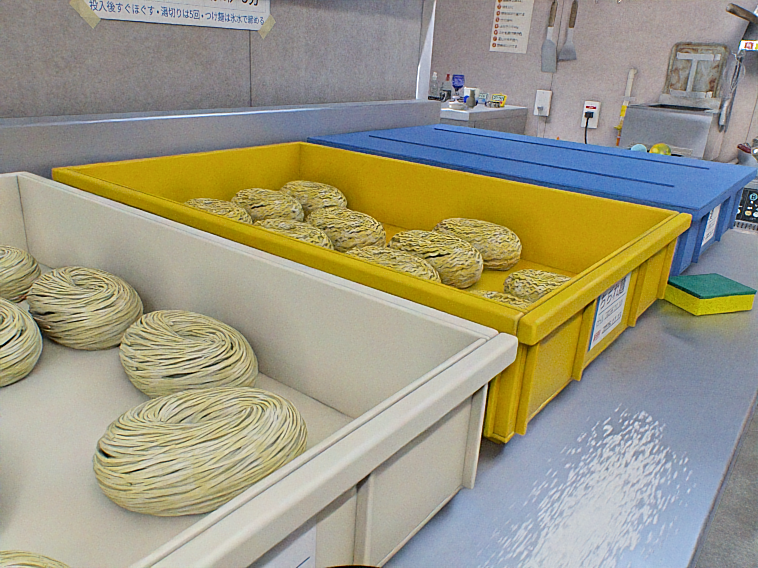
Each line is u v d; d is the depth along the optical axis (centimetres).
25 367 43.1
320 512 24.7
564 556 32.9
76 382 44.1
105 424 39.6
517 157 91.2
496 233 70.9
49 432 38.5
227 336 42.6
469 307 38.4
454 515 35.4
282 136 95.6
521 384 40.1
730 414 47.4
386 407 26.7
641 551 33.6
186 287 50.0
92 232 57.2
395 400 27.2
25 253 56.5
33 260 57.4
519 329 36.6
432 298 40.0
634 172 84.7
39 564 24.8
